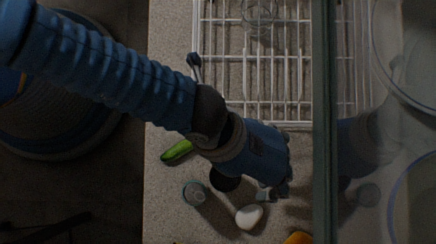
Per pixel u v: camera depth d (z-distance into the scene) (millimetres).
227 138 806
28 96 1540
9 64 610
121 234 2076
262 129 920
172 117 715
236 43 1229
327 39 596
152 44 1231
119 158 2111
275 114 1208
